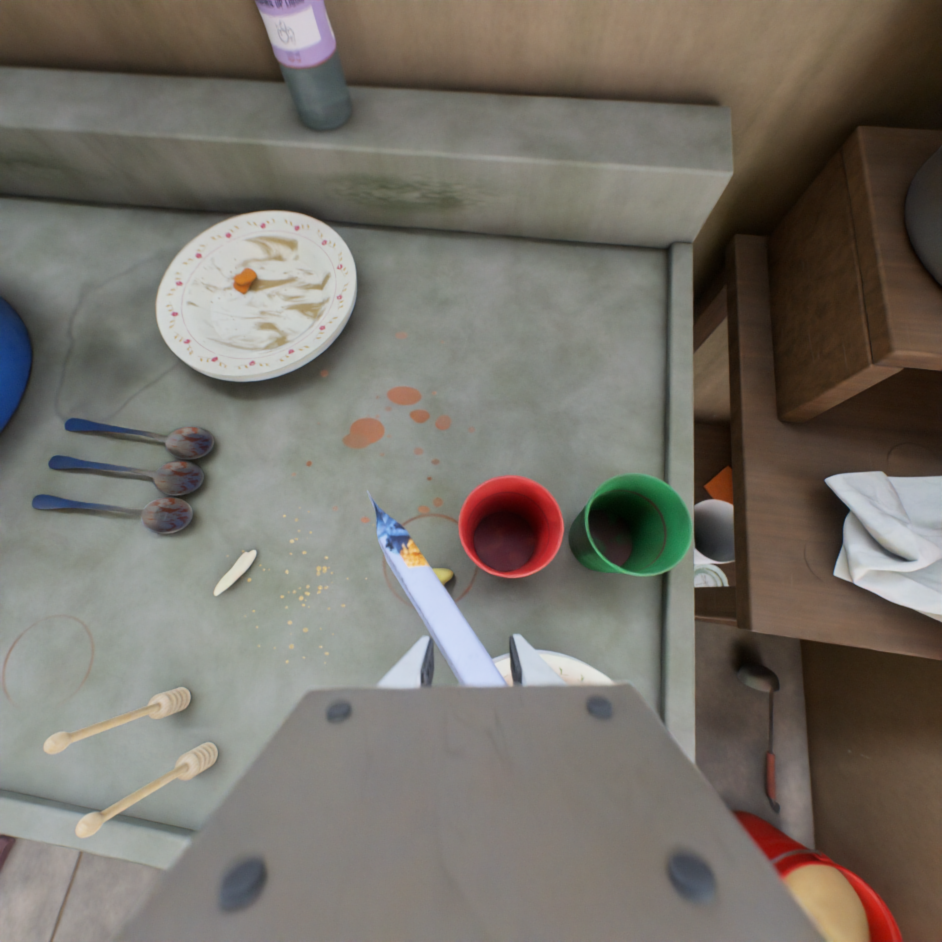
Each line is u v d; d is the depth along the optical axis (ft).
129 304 1.558
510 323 1.466
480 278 1.528
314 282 1.486
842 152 1.356
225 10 1.329
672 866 0.179
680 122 1.310
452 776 0.243
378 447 1.349
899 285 1.124
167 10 1.351
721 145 1.274
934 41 1.163
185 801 1.082
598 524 1.235
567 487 1.285
